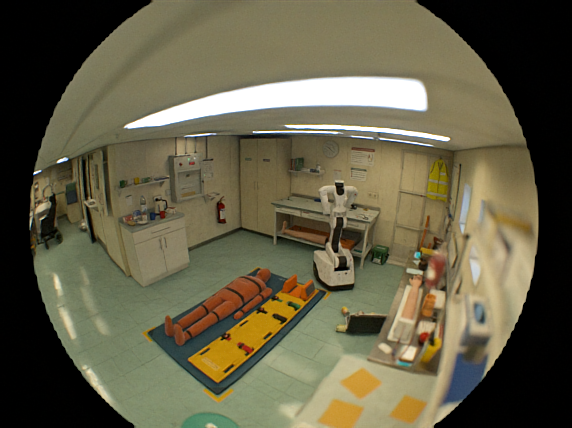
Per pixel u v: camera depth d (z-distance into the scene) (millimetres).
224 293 2802
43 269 2681
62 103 220
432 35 136
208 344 2188
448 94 333
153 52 211
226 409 1477
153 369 1743
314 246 4676
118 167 2867
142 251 2936
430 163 3383
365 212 3990
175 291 3077
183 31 174
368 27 169
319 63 318
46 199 5149
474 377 345
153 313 2565
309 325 2591
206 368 1831
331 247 3482
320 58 293
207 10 142
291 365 2024
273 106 821
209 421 889
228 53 270
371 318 2268
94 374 1304
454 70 205
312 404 832
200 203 4353
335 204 3285
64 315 1921
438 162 3209
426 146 3347
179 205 3964
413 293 1581
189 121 1238
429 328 1374
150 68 270
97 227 3975
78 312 2138
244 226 5282
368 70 322
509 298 241
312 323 2623
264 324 2495
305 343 2316
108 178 2799
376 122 1128
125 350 1866
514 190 568
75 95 234
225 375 1782
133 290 2949
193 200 4203
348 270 3202
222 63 312
